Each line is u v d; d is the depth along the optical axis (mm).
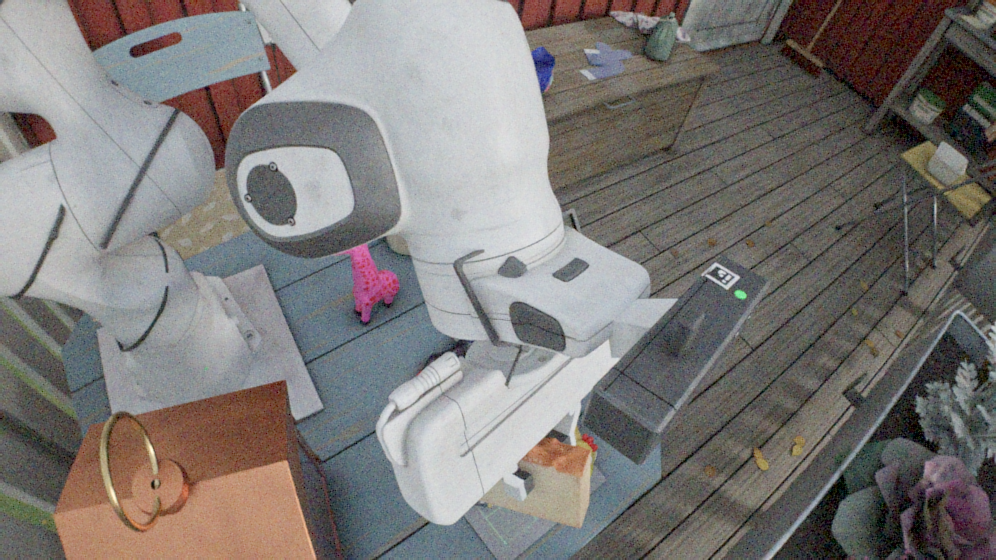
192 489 319
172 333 506
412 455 264
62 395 846
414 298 786
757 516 1397
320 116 222
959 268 851
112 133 348
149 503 293
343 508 597
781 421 1591
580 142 1799
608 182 2108
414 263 274
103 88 345
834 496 427
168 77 936
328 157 223
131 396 611
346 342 727
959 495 362
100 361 636
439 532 601
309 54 324
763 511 1408
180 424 374
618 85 1711
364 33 210
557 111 1560
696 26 2703
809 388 1683
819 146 2605
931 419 452
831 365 1757
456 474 280
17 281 341
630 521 1341
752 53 3126
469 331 269
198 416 383
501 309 251
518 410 311
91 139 339
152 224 403
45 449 716
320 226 241
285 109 228
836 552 396
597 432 200
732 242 2030
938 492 362
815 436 1578
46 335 880
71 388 605
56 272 362
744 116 2623
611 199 2051
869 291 2018
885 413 449
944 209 2532
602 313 234
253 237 800
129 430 366
